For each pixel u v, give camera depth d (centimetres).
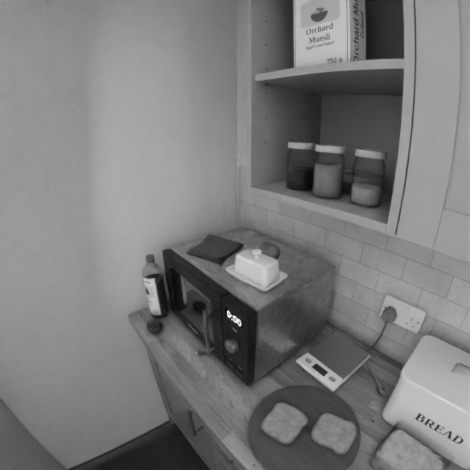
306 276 79.8
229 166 119.1
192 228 117.1
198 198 114.2
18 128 61.6
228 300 69.4
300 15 50.1
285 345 80.4
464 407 42.2
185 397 71.8
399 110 58.8
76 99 70.3
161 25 77.2
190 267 85.6
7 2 43.0
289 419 61.7
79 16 59.3
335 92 67.1
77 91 69.5
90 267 92.0
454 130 30.0
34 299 80.2
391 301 77.3
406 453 47.1
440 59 27.6
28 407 85.7
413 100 33.4
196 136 103.6
